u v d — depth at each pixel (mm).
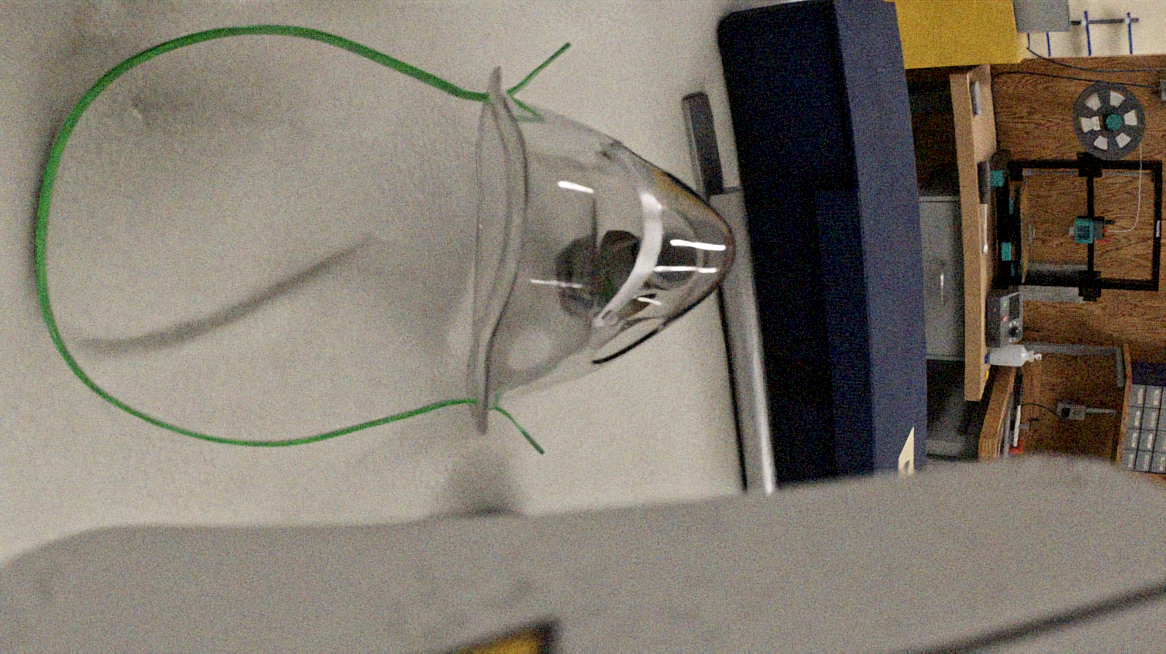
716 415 454
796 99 420
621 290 164
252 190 205
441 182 266
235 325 204
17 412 152
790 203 450
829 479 512
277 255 214
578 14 324
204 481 197
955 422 1950
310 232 223
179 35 180
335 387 234
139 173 176
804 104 418
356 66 231
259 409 212
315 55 218
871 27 442
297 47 212
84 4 155
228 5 191
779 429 521
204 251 194
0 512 147
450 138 268
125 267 175
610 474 364
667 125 390
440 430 273
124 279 175
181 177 186
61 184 158
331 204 229
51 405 159
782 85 421
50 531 158
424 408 197
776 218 459
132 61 155
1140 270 1858
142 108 174
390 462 254
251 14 198
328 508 234
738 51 428
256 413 211
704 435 443
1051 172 1761
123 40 166
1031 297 1918
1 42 140
